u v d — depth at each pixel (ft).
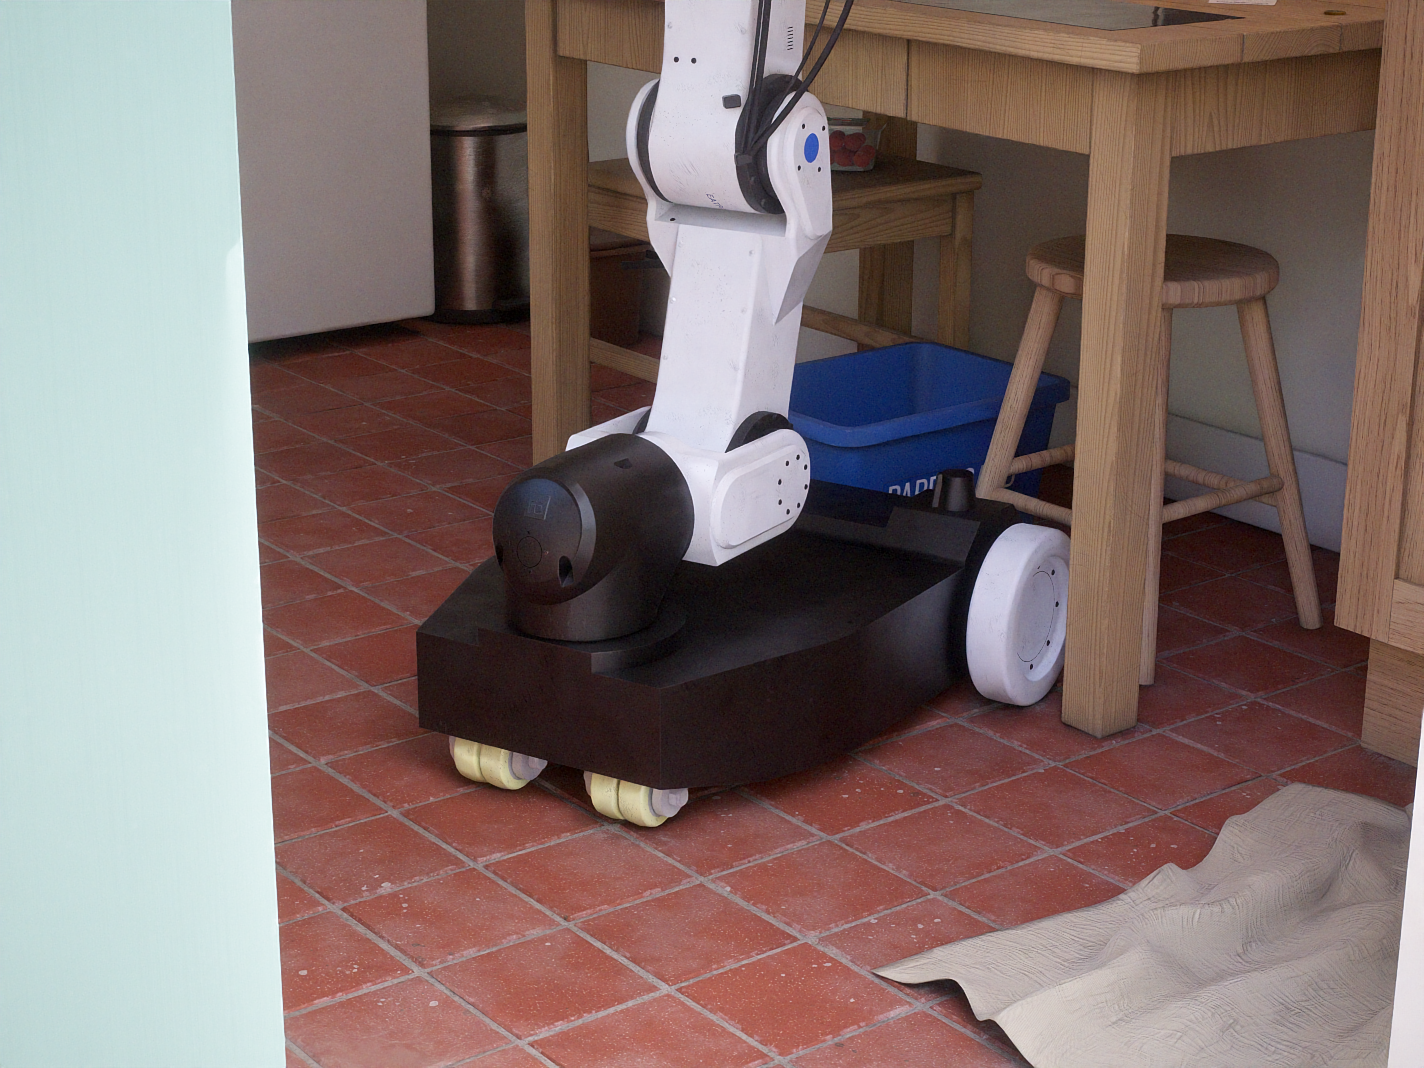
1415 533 8.359
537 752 8.262
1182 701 9.358
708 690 8.052
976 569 9.153
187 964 2.560
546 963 7.378
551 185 11.126
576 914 7.673
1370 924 7.287
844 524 9.332
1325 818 8.350
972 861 8.045
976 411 10.303
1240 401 11.372
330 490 11.819
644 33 10.431
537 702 8.206
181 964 2.555
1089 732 9.031
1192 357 11.554
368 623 10.106
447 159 14.733
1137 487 8.788
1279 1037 6.962
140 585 2.418
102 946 2.479
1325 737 9.036
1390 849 8.036
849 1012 7.110
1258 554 11.000
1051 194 12.077
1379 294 8.265
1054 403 10.581
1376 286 8.268
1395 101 8.074
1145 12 8.837
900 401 11.276
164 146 2.330
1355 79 9.011
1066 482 12.010
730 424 8.654
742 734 8.190
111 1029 2.509
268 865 2.608
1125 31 8.322
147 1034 2.543
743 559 9.136
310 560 10.852
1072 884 7.893
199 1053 2.597
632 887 7.855
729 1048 6.911
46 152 2.244
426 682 8.441
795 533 9.413
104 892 2.467
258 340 13.996
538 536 8.019
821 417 11.003
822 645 8.315
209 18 2.334
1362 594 8.551
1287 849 8.091
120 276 2.327
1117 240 8.484
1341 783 8.651
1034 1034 6.836
